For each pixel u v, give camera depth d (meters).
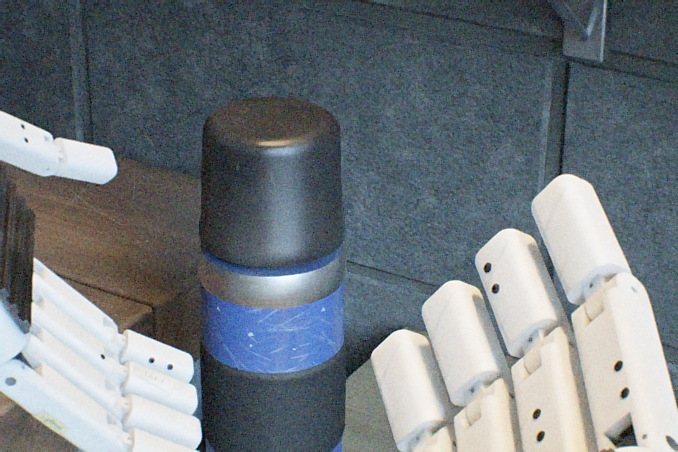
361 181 1.100
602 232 0.338
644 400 0.299
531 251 0.356
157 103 1.172
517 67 0.999
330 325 0.794
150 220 1.080
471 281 1.084
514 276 0.350
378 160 1.086
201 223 0.784
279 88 1.106
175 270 1.013
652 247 0.998
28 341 0.515
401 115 1.061
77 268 1.014
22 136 0.591
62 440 0.915
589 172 1.001
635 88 0.960
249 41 1.104
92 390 0.529
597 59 0.951
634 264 1.010
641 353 0.310
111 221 1.078
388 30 1.040
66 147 0.617
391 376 0.374
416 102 1.050
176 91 1.158
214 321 0.790
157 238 1.055
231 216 0.757
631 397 0.301
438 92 1.038
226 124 0.756
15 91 1.247
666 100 0.952
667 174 0.972
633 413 0.298
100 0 1.162
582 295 0.337
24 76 1.235
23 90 1.241
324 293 0.780
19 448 0.879
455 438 0.360
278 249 0.759
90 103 1.215
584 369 0.319
